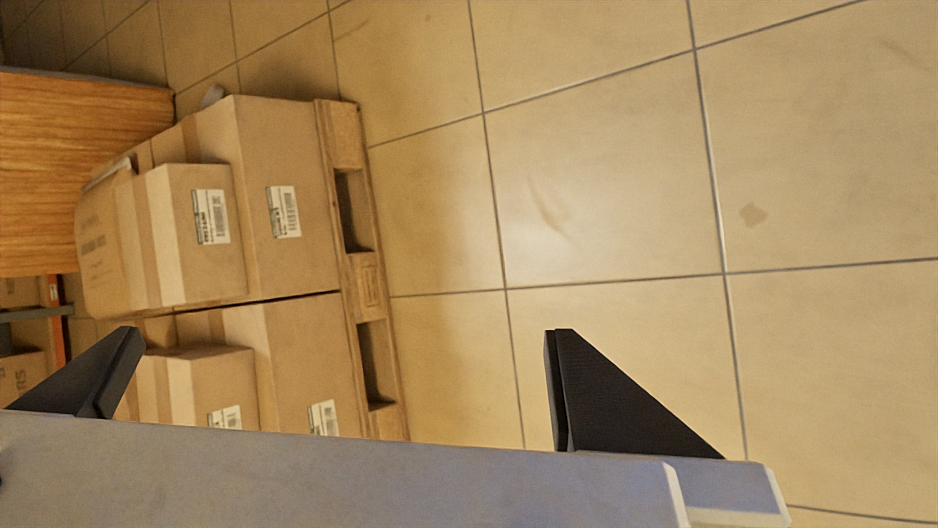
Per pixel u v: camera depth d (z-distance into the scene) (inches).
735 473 3.94
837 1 31.46
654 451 4.28
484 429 48.91
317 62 59.14
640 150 39.09
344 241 57.29
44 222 70.80
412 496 3.49
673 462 4.10
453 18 48.12
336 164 52.82
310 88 60.10
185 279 44.28
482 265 47.97
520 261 45.64
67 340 107.50
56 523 3.99
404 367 54.32
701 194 36.81
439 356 51.53
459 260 49.44
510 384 46.97
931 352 29.74
